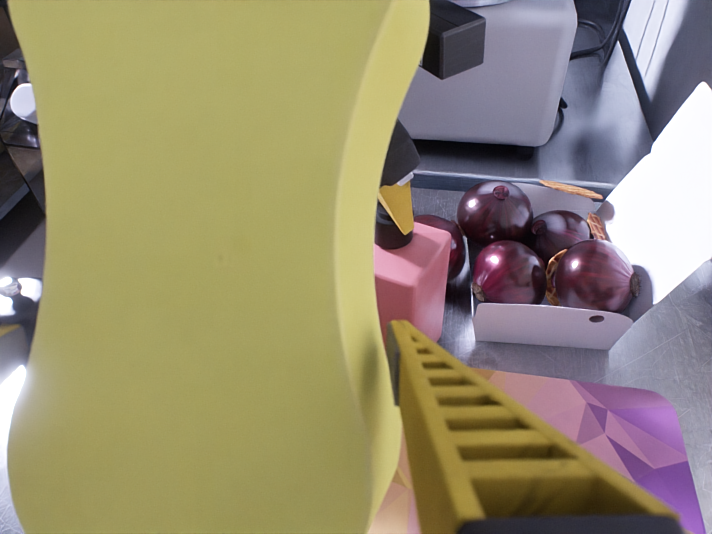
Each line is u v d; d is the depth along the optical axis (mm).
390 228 426
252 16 116
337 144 112
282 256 115
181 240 120
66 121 126
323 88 113
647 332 545
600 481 68
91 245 125
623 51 1055
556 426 472
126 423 123
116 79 123
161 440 121
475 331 530
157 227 121
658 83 847
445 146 771
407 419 103
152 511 122
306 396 114
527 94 679
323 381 113
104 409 125
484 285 529
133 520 123
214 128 118
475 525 59
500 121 710
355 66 111
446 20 292
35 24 128
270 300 116
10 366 128
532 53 644
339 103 112
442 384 101
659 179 526
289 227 115
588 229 560
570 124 800
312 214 113
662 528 59
